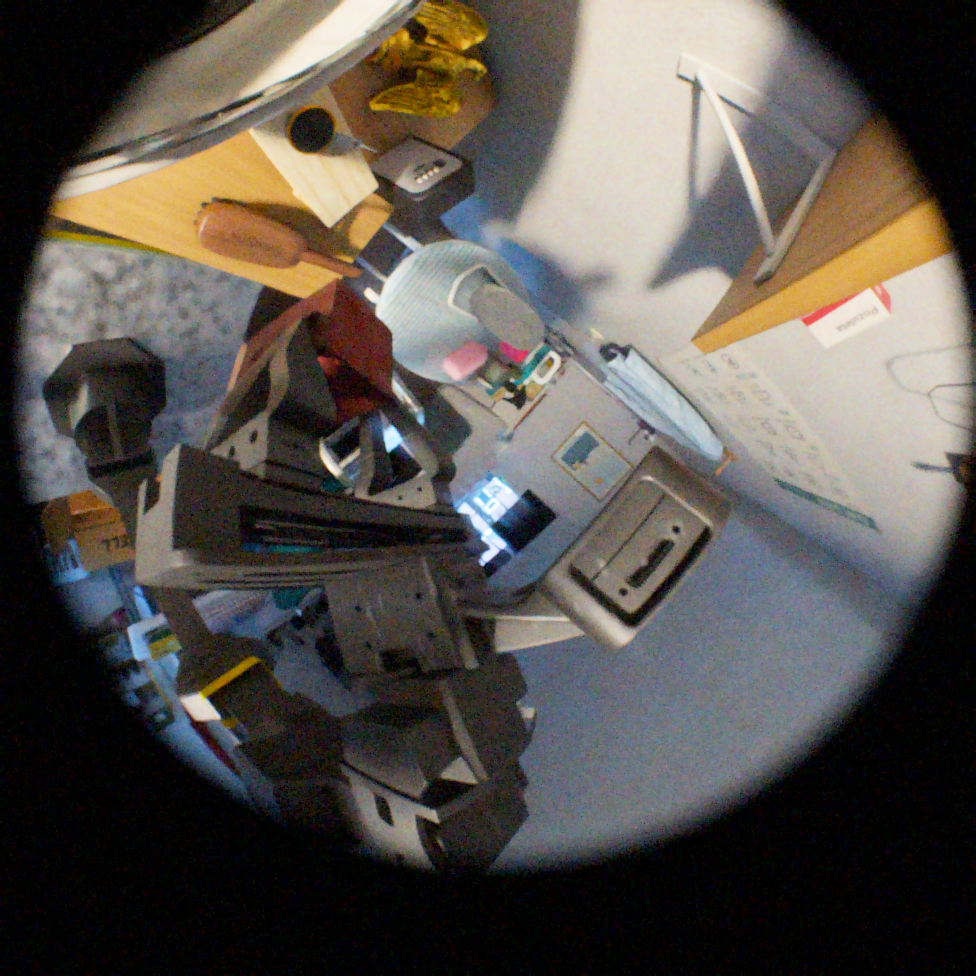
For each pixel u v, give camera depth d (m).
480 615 0.070
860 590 0.519
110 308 0.213
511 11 0.191
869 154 0.062
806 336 0.309
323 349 0.117
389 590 0.080
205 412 0.457
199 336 0.365
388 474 0.165
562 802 0.654
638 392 1.158
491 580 3.206
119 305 0.223
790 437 0.551
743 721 0.527
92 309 0.189
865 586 0.510
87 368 0.208
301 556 0.050
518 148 0.479
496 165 0.600
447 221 1.526
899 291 0.136
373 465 0.155
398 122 0.290
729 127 0.143
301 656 2.283
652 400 1.039
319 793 0.050
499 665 0.076
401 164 0.303
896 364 0.182
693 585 1.420
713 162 0.231
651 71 0.182
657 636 1.310
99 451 0.202
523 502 3.125
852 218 0.066
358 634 0.076
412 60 0.205
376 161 0.309
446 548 0.092
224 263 0.255
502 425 3.223
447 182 0.289
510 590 0.088
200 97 0.072
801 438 0.505
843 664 0.390
